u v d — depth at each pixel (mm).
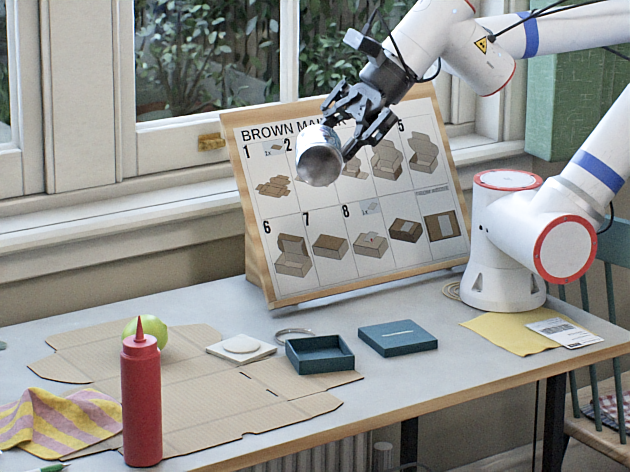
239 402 2388
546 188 2642
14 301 2783
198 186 3013
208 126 3042
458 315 2745
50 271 2793
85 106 2861
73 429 2280
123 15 2881
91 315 2704
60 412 2301
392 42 2436
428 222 2932
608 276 2843
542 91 3194
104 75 2869
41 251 2774
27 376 2464
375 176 2895
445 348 2608
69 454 2215
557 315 2754
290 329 2654
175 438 2270
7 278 2747
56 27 2792
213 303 2769
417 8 2493
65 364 2503
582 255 2628
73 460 2206
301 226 2787
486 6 3327
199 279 3000
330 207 2828
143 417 2166
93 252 2835
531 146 3245
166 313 2720
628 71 3287
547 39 2685
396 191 2911
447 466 3497
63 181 2870
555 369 2568
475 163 3290
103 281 2879
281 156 2800
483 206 2740
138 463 2184
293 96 3144
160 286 2953
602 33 2727
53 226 2776
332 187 2840
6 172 2818
